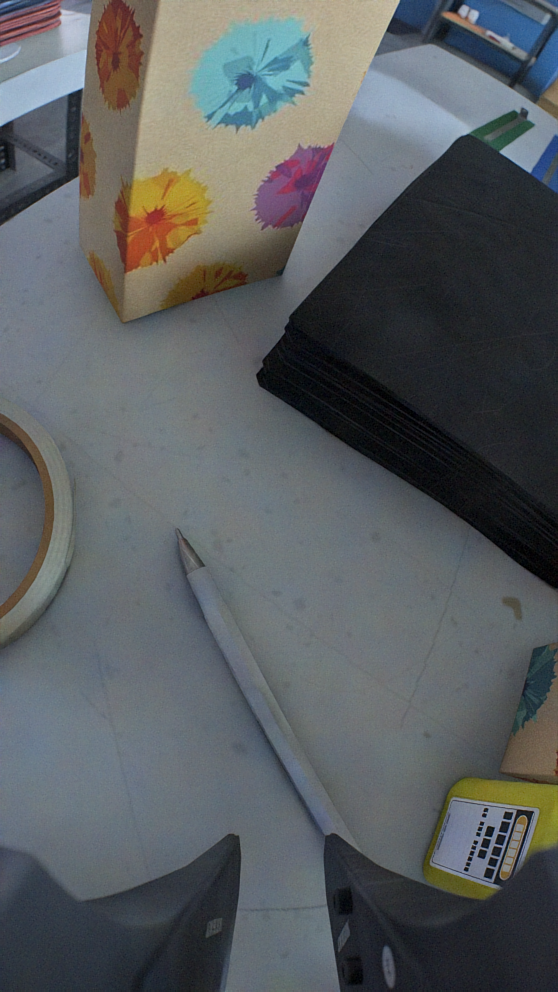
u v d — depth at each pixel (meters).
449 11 2.669
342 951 0.078
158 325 0.205
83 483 0.173
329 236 0.254
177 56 0.103
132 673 0.155
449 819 0.152
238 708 0.159
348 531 0.192
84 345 0.193
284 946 0.128
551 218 0.269
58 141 1.312
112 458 0.179
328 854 0.105
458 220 0.231
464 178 0.255
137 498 0.177
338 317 0.180
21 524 0.162
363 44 0.124
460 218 0.233
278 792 0.151
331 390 0.191
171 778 0.145
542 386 0.198
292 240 0.212
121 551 0.168
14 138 1.074
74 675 0.149
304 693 0.166
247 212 0.181
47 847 0.125
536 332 0.212
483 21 2.609
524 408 0.189
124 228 0.159
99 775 0.139
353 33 0.118
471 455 0.180
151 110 0.117
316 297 0.182
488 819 0.134
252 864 0.139
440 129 0.359
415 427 0.183
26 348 0.186
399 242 0.209
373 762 0.162
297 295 0.231
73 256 0.209
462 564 0.200
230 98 0.126
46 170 1.246
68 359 0.189
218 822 0.142
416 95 0.383
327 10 0.106
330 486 0.197
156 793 0.142
